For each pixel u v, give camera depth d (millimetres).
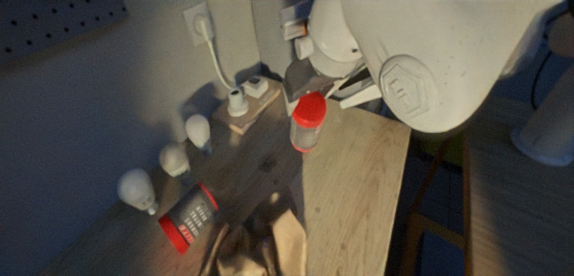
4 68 322
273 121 644
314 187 475
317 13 188
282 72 813
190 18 553
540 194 487
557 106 495
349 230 404
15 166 356
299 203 453
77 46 387
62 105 388
